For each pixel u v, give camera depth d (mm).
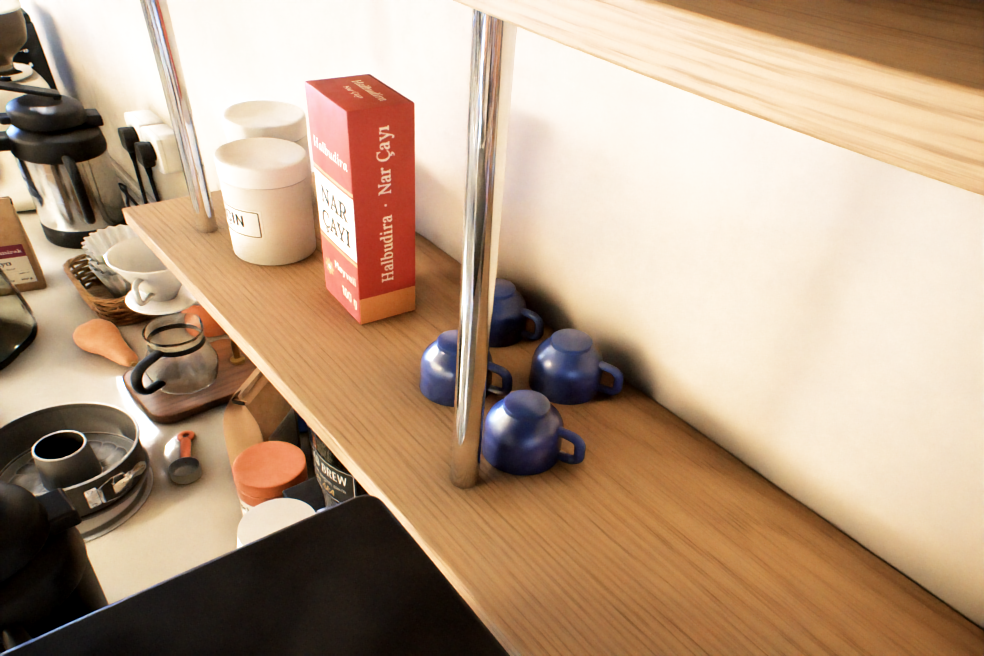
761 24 213
